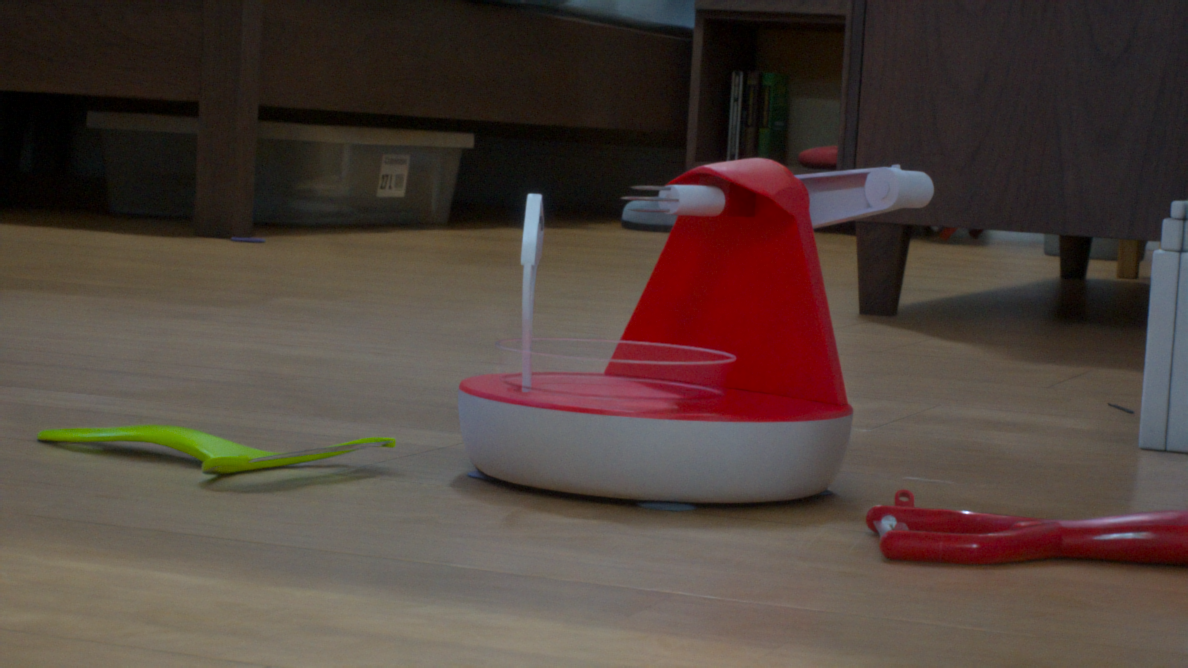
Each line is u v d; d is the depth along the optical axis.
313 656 0.768
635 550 1.001
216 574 0.895
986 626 0.883
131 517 1.008
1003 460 1.373
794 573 0.969
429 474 1.183
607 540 1.021
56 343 1.720
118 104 5.777
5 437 1.225
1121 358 2.152
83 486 1.082
